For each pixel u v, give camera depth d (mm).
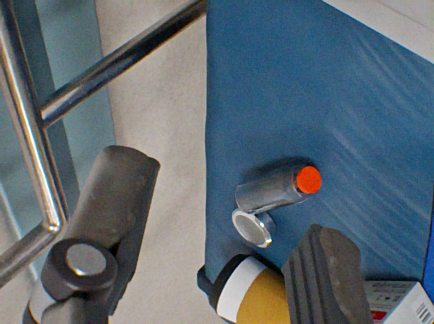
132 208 122
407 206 449
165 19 545
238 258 621
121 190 125
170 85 805
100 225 115
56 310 100
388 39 371
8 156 597
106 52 669
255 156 537
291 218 557
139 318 1122
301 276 144
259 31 441
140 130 804
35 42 548
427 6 319
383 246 495
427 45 333
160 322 1216
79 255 105
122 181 128
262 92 479
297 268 148
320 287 135
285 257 606
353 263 144
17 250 543
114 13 647
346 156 459
